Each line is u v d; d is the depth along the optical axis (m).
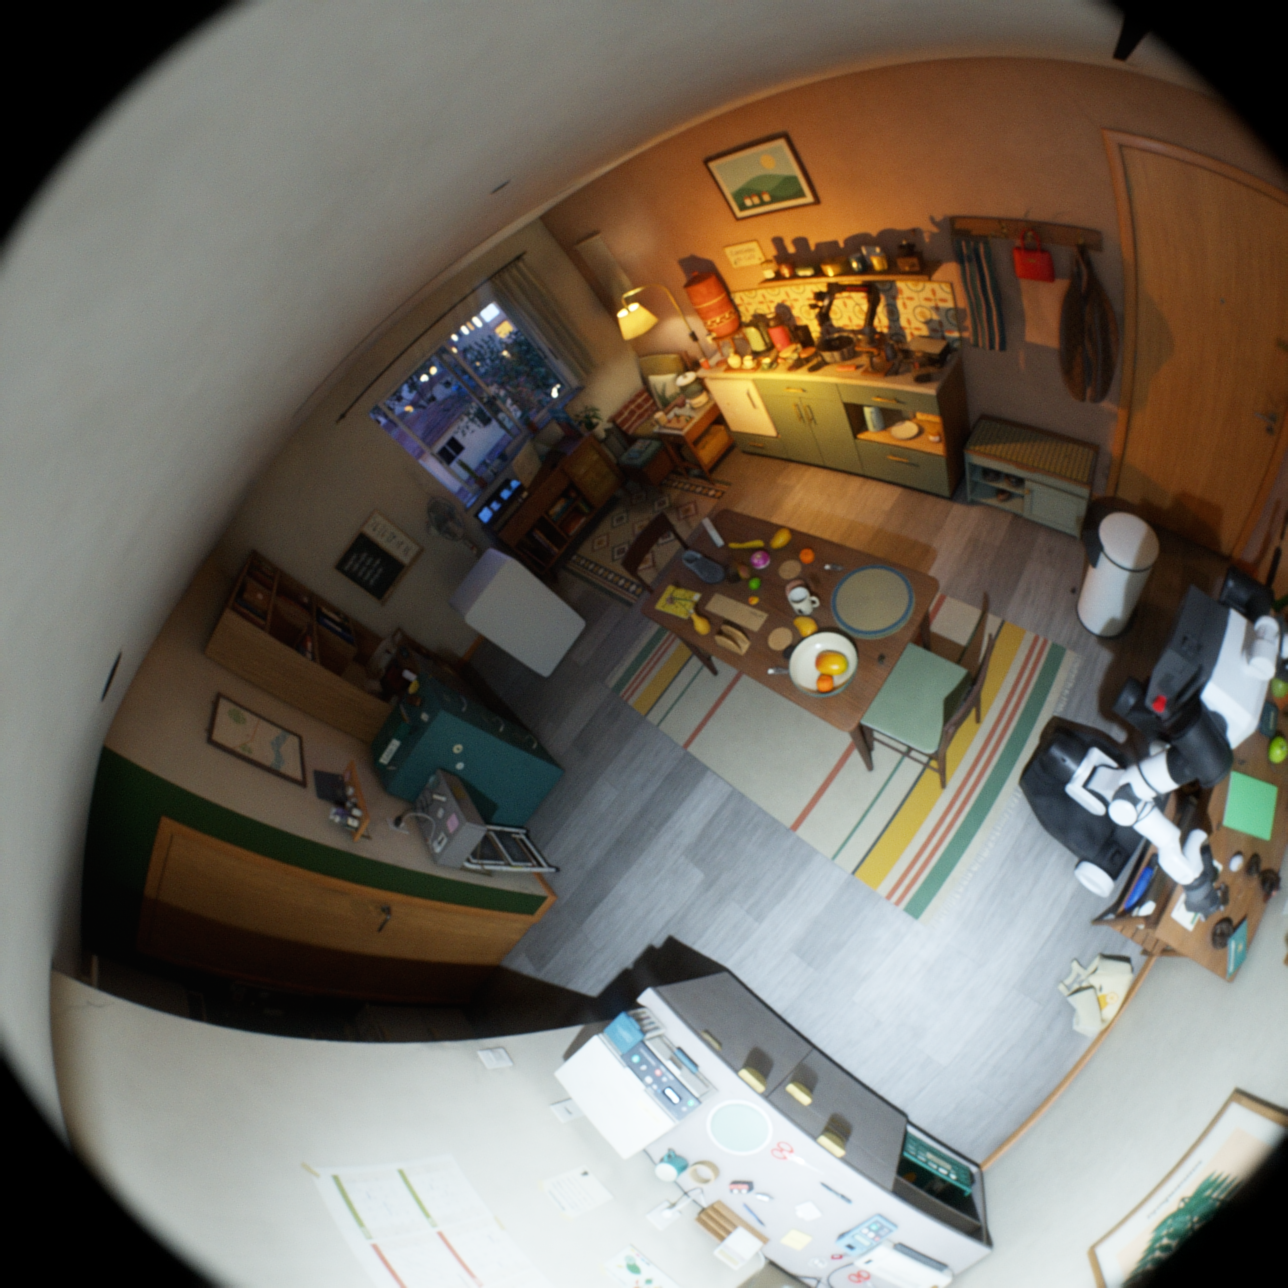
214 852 1.152
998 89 0.567
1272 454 0.788
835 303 2.281
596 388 3.981
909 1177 0.898
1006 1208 0.476
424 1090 0.825
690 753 2.670
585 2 0.101
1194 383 0.999
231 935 1.246
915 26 0.224
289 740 1.844
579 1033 1.532
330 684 2.252
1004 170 0.928
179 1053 0.352
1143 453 1.539
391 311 1.560
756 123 1.376
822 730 2.352
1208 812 0.720
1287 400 0.544
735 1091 1.052
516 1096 1.015
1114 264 0.923
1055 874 1.451
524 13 0.092
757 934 1.988
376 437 2.964
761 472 3.558
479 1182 0.611
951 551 2.444
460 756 2.464
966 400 2.238
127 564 0.407
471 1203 0.527
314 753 1.967
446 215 0.628
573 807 2.871
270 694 2.014
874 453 2.669
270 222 0.166
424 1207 0.442
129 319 0.098
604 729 3.060
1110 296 1.068
